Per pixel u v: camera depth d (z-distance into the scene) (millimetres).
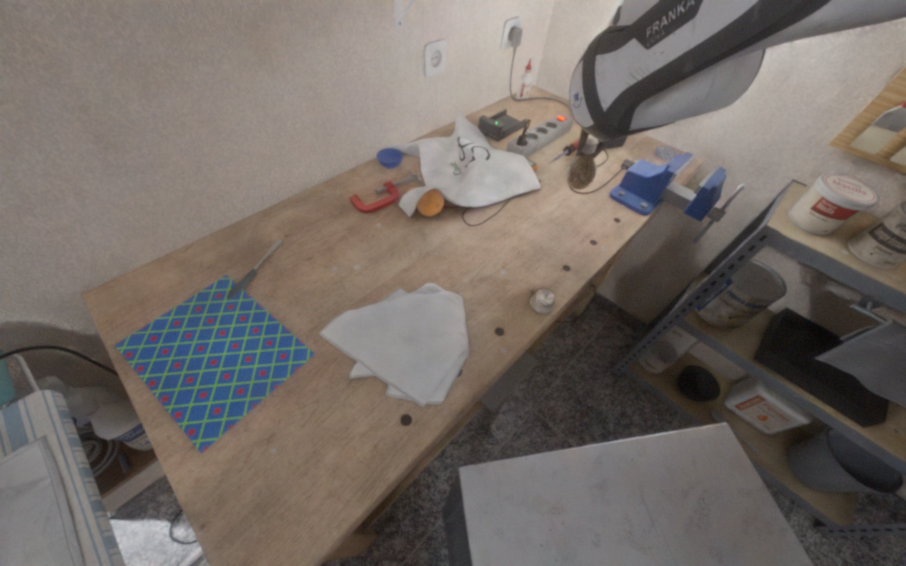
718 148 1082
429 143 1004
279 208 847
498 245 813
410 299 675
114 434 743
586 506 473
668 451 523
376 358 616
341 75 803
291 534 464
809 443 1232
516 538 447
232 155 736
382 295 708
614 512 471
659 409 1492
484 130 1095
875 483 1141
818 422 1334
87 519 478
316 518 476
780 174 1011
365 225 828
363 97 877
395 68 894
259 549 453
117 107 566
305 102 780
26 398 568
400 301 672
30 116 506
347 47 774
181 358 599
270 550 453
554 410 1464
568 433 1410
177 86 605
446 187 918
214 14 584
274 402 567
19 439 532
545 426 1422
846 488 1141
